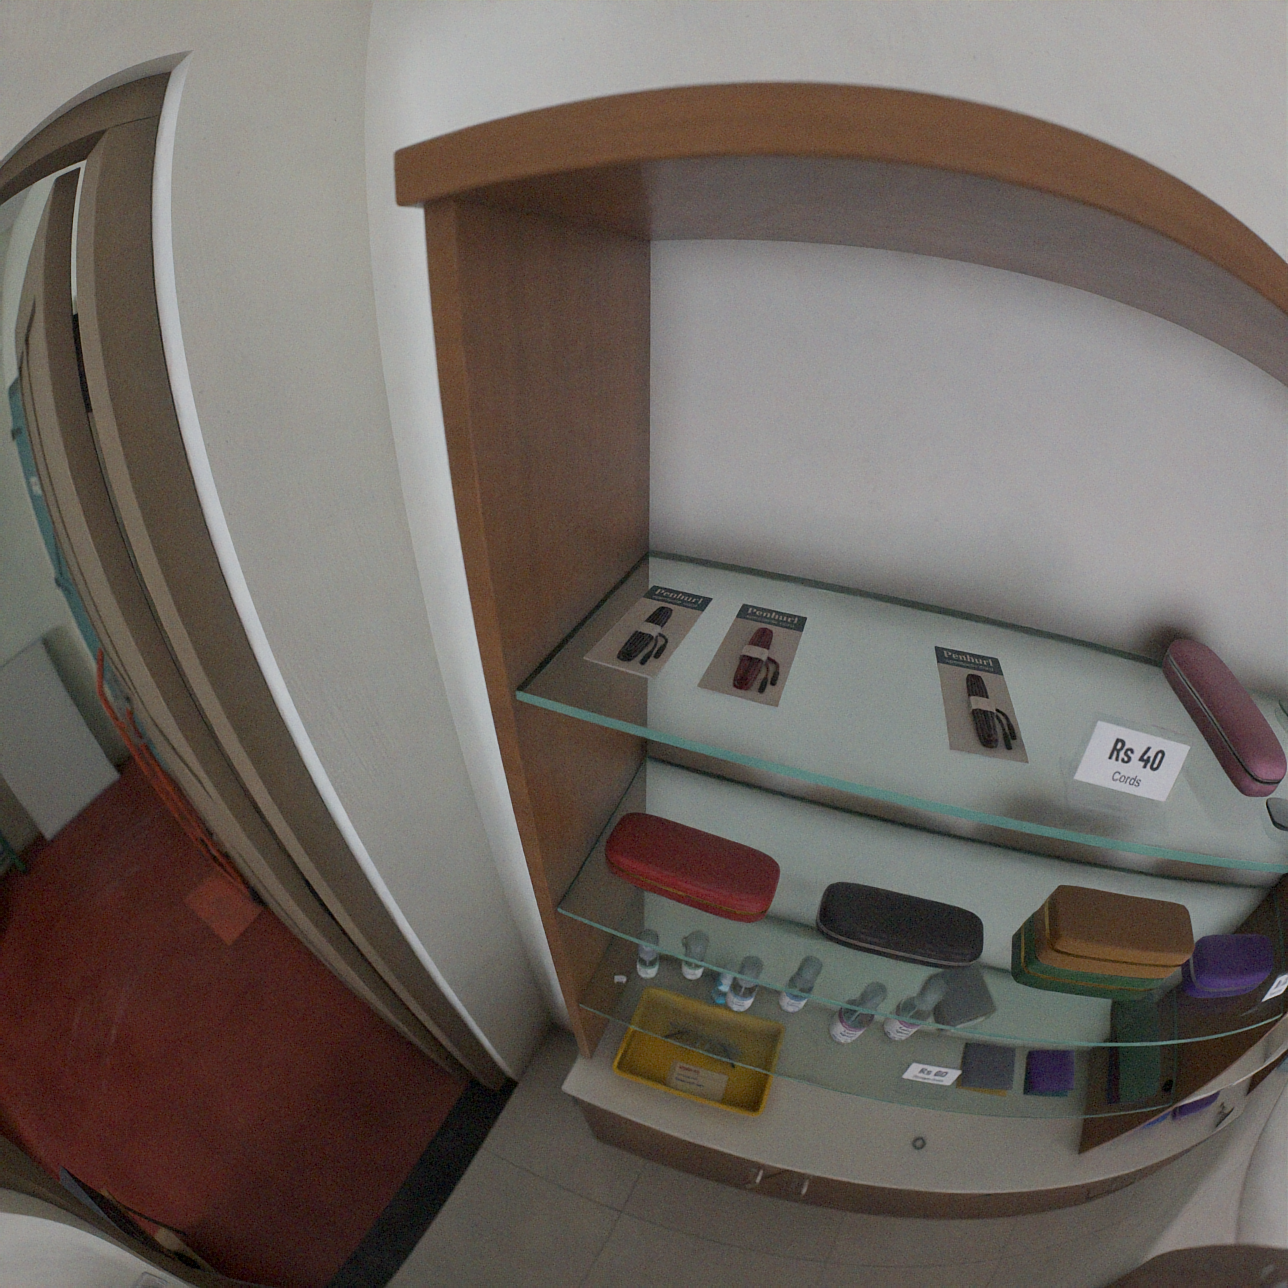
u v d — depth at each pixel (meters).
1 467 1.406
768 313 0.358
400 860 0.722
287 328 0.401
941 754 0.486
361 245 0.438
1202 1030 0.365
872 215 0.202
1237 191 0.116
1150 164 0.076
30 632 1.743
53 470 0.477
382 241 0.441
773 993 0.854
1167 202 0.081
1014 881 0.525
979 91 0.211
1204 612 0.311
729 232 0.305
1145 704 0.370
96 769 2.100
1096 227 0.117
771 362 0.377
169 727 0.576
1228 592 0.292
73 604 1.796
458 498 0.267
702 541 0.478
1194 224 0.079
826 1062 0.739
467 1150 1.151
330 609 0.538
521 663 0.335
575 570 0.376
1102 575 0.344
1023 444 0.329
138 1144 0.795
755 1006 0.838
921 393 0.344
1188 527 0.292
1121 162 0.082
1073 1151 0.477
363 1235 0.848
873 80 0.239
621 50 0.281
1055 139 0.091
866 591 0.440
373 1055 1.369
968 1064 0.492
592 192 0.194
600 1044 0.787
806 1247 0.878
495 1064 1.259
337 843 0.650
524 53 0.300
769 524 0.445
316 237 0.389
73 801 1.954
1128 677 0.369
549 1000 1.373
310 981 1.553
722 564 0.482
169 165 0.229
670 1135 0.726
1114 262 0.152
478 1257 0.860
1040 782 0.454
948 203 0.152
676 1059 0.760
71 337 0.293
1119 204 0.092
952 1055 0.711
